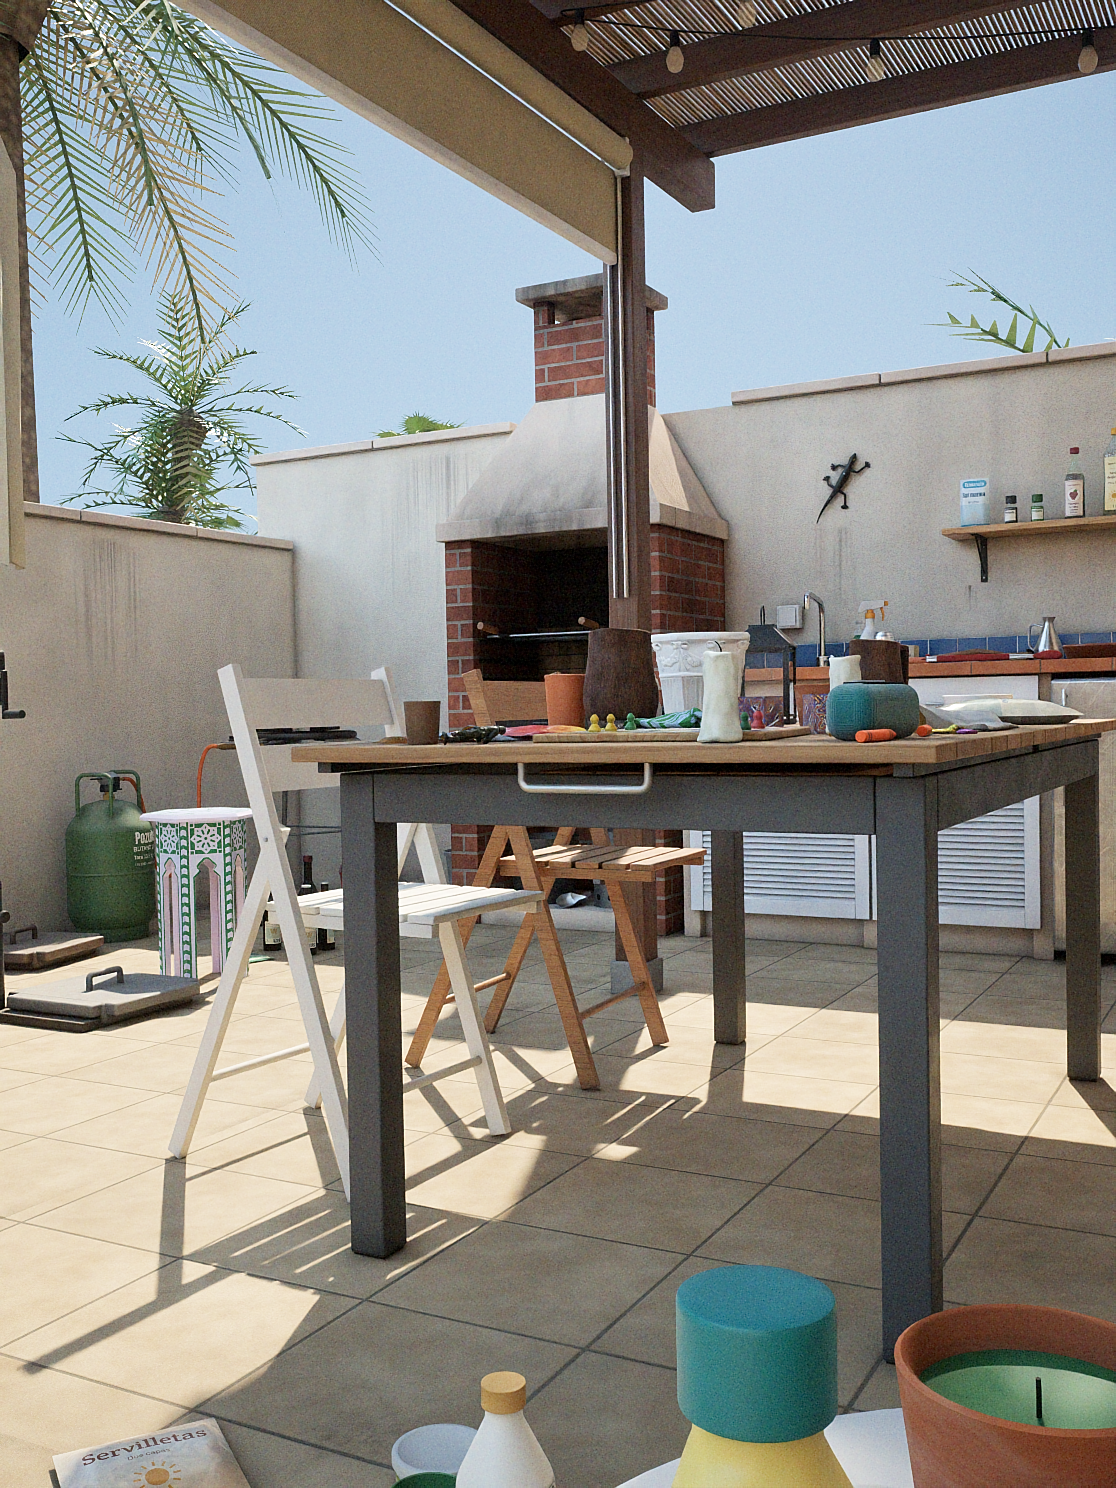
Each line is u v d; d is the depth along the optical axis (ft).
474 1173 7.858
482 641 17.012
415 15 9.518
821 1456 0.908
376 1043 6.609
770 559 17.096
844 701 5.569
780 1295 0.925
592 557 17.822
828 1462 0.912
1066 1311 1.601
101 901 15.993
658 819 5.878
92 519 17.084
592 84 11.747
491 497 16.824
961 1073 9.753
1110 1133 8.350
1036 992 12.381
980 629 15.941
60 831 16.737
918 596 16.260
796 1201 7.317
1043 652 13.978
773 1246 6.717
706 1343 0.892
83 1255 6.776
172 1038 11.278
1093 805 9.394
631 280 12.387
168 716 18.314
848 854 14.771
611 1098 9.304
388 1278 6.429
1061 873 13.604
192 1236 6.994
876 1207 7.207
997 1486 1.371
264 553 19.993
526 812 6.179
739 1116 8.842
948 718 7.149
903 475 16.294
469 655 16.876
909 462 16.256
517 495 16.648
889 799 5.411
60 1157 8.289
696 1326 0.898
